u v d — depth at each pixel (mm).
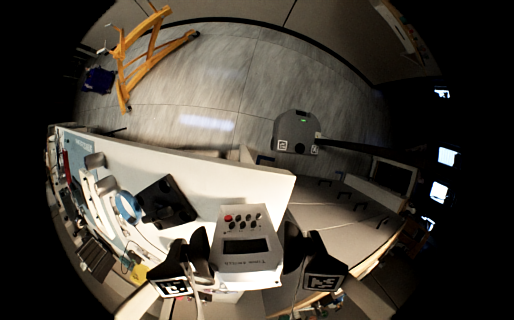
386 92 908
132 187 126
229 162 149
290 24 552
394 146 1150
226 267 54
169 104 747
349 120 936
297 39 706
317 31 528
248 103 823
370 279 252
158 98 717
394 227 221
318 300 153
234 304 275
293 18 468
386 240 172
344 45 536
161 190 121
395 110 1002
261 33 672
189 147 845
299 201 467
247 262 59
